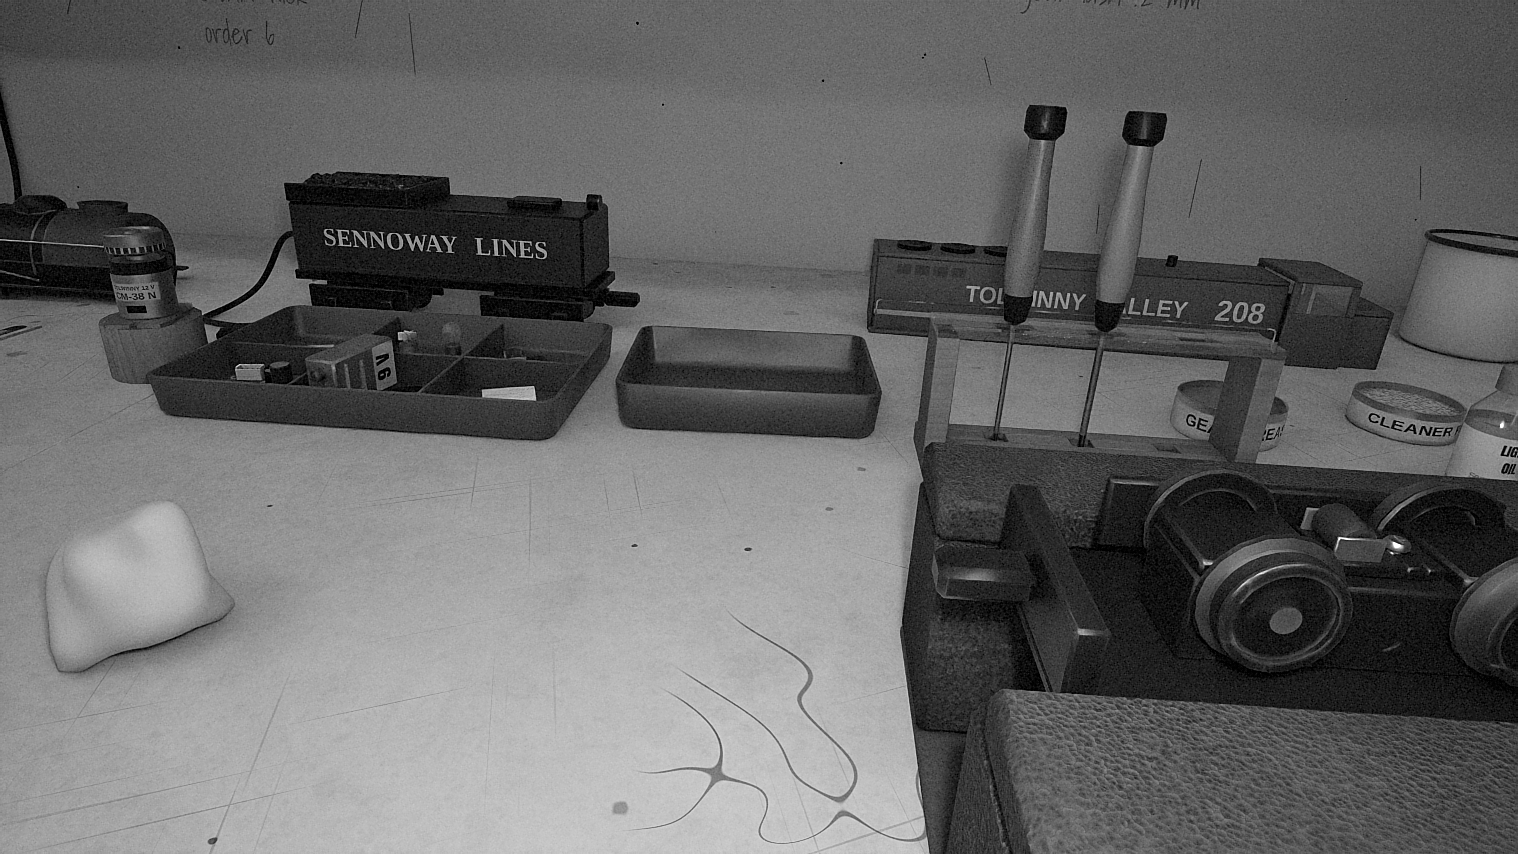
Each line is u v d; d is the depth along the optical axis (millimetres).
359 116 751
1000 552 189
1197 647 178
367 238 542
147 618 240
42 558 300
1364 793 135
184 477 360
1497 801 134
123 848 194
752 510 358
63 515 327
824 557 326
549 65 726
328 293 564
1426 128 703
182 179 781
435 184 566
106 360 483
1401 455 444
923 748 232
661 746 233
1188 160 724
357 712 239
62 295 582
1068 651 160
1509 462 377
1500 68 682
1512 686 175
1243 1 676
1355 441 458
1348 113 702
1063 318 588
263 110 753
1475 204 723
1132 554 219
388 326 507
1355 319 566
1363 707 168
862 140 734
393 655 262
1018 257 368
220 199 786
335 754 225
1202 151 721
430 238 538
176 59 740
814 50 709
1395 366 588
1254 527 184
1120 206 360
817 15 699
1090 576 208
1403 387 495
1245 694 170
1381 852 125
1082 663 160
